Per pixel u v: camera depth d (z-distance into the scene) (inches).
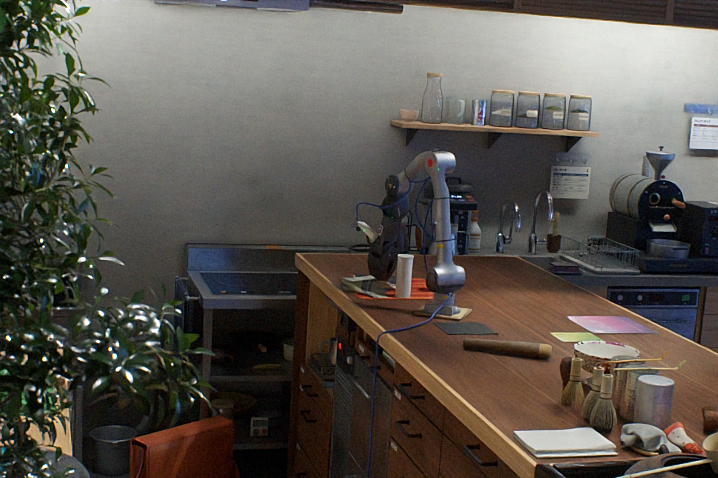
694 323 195.66
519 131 197.73
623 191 204.00
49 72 181.56
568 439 93.11
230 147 191.51
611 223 207.82
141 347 39.55
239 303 171.83
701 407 105.83
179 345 40.23
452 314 135.34
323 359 168.99
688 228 200.79
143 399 39.39
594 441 92.59
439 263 136.16
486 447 101.30
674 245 199.55
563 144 207.70
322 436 159.17
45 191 44.27
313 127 194.72
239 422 186.25
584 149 209.00
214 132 190.35
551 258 201.84
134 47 184.43
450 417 110.25
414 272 161.95
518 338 127.71
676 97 212.20
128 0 182.87
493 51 200.96
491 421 97.98
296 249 194.06
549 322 136.49
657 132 212.41
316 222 197.82
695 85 212.83
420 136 200.12
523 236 208.79
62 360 41.52
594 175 210.47
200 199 191.70
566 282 161.92
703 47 211.89
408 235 197.71
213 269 190.79
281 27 190.24
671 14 189.45
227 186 192.54
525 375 112.94
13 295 46.61
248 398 194.47
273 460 188.77
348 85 195.05
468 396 104.77
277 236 196.40
